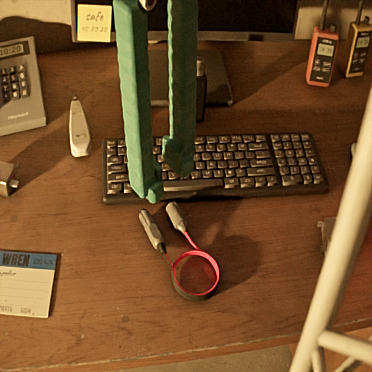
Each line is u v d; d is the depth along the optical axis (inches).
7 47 44.60
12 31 47.79
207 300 32.90
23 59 44.32
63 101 44.70
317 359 9.41
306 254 35.64
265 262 35.04
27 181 38.47
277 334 31.54
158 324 31.59
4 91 42.38
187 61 26.34
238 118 44.54
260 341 31.33
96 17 42.26
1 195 37.41
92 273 33.66
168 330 31.37
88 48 50.12
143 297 32.76
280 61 50.64
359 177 7.21
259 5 43.09
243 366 63.00
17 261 33.69
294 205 38.51
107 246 35.14
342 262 8.08
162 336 31.08
